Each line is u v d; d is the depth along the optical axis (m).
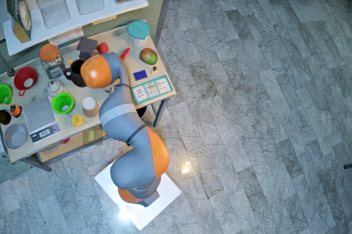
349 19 3.350
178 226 2.452
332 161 2.907
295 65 2.957
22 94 1.407
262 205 2.651
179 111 2.582
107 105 0.938
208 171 2.573
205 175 2.562
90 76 0.929
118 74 0.998
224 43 2.783
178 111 2.580
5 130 1.379
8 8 0.817
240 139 2.681
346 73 3.148
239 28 2.854
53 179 2.262
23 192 2.184
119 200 1.719
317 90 2.984
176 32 2.681
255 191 2.651
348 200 2.904
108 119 0.941
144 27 1.566
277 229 2.657
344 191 2.903
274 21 2.984
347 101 3.082
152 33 1.859
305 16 3.107
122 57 1.609
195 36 2.721
